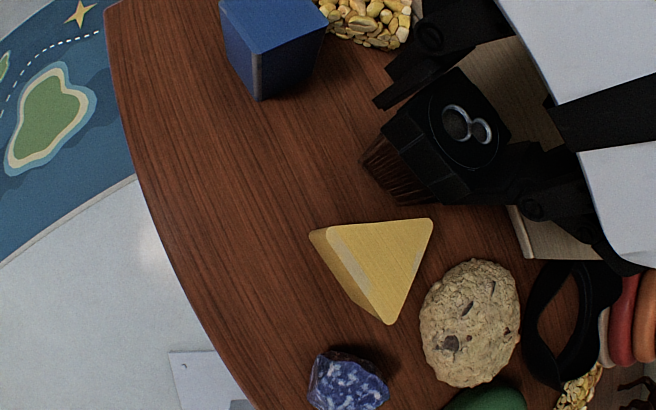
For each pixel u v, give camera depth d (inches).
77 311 28.19
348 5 5.67
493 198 3.61
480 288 5.03
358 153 5.81
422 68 3.06
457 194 3.77
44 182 28.73
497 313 4.88
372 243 3.91
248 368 4.80
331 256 4.27
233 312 4.90
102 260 30.25
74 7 31.69
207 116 5.23
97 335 28.52
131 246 31.54
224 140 5.25
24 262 26.47
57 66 30.46
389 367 5.39
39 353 24.99
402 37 5.60
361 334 5.36
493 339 4.80
